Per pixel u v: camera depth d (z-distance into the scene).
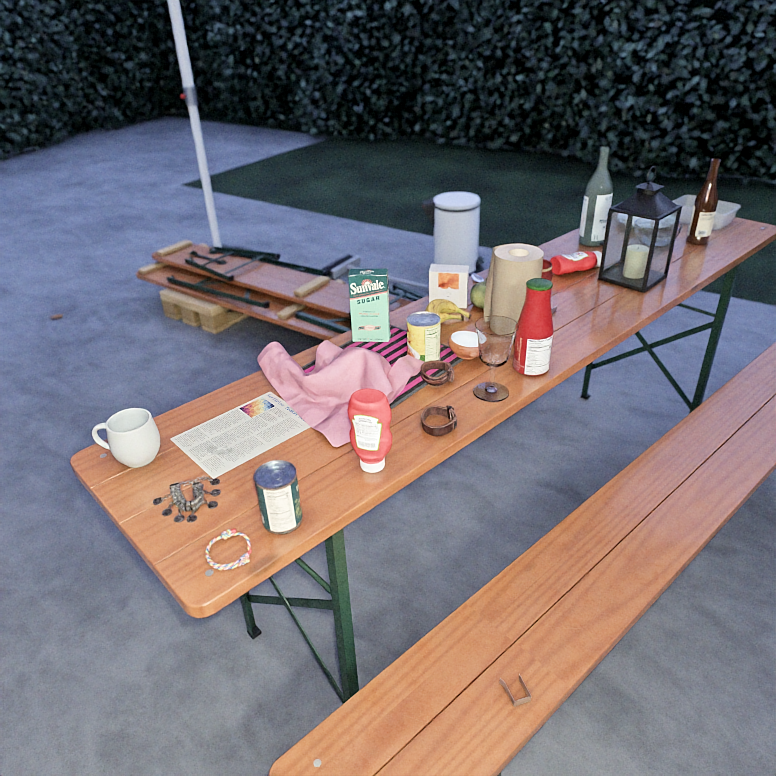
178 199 5.341
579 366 1.479
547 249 2.056
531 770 1.456
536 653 1.182
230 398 1.387
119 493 1.140
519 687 1.127
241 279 3.276
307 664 1.699
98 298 3.715
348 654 1.298
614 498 1.517
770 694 1.588
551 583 1.314
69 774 1.482
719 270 1.878
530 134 6.235
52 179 6.048
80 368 3.045
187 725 1.570
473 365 1.469
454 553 2.005
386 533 2.086
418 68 6.273
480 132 6.528
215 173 6.044
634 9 5.000
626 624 1.227
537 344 1.374
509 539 2.047
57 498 2.280
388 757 1.034
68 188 5.763
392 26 6.282
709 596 1.839
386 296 1.503
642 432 2.490
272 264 3.562
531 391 1.372
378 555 2.008
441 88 6.412
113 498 1.130
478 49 5.784
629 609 1.255
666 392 2.716
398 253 4.156
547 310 1.350
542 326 1.358
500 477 2.297
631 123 5.204
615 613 1.249
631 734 1.517
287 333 3.276
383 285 1.489
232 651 1.739
